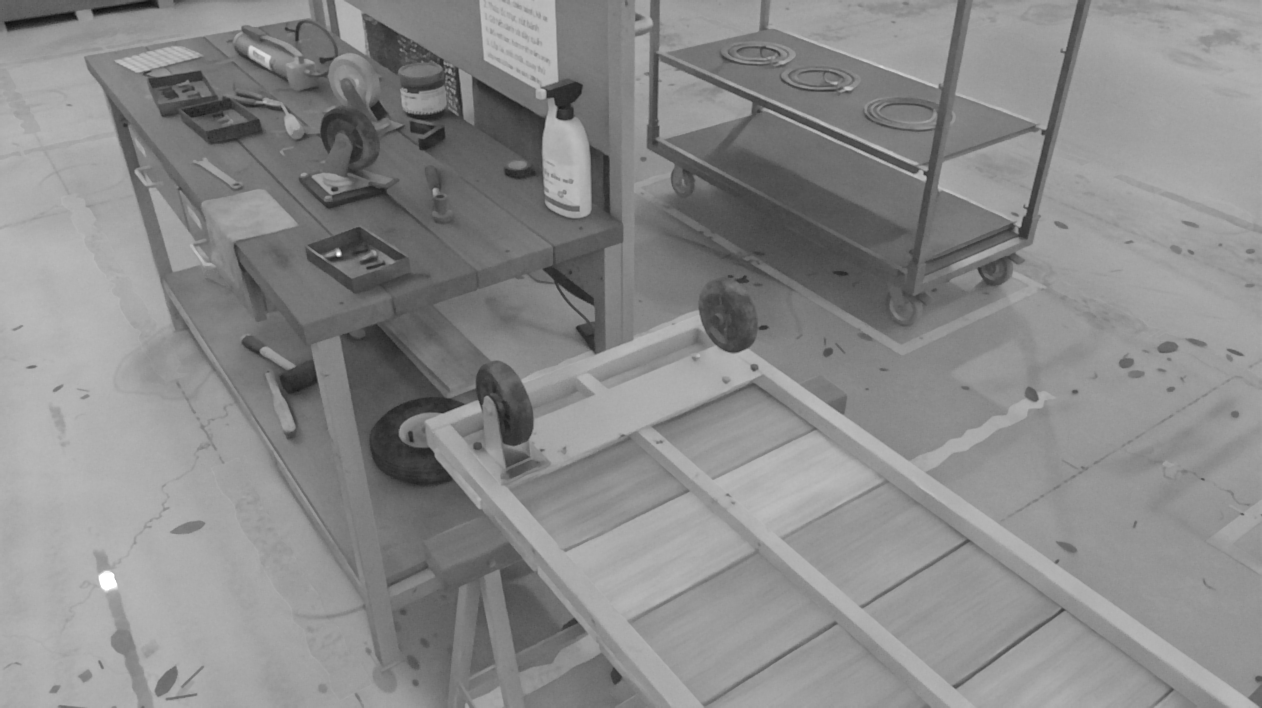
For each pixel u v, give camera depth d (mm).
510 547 1428
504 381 1394
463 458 1497
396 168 2105
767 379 1669
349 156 1947
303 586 2284
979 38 5628
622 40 1720
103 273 3450
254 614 2217
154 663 2109
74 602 2245
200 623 2196
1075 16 2891
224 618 2208
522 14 1974
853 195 3466
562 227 1887
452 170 2100
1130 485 2571
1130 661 1232
